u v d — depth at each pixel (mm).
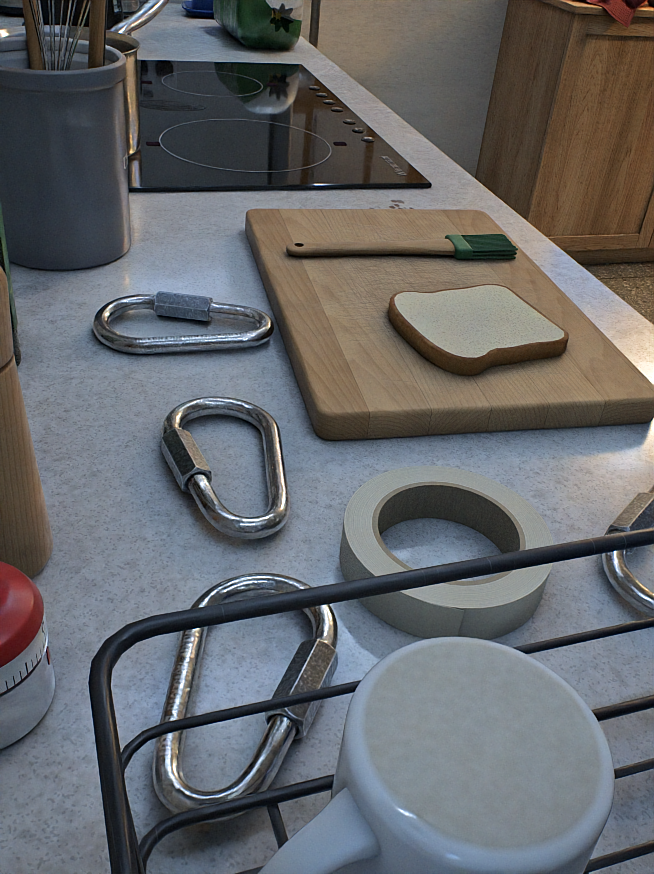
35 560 422
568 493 524
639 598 436
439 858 208
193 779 345
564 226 3040
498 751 231
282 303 655
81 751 352
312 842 223
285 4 1468
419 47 2964
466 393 568
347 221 807
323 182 941
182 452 493
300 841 225
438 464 537
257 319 650
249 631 412
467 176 1021
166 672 388
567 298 706
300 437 548
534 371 601
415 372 585
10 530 401
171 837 325
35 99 633
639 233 3144
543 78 2789
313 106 1204
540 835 212
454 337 605
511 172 3044
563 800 220
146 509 478
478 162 3275
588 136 2855
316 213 817
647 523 481
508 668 255
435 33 2951
